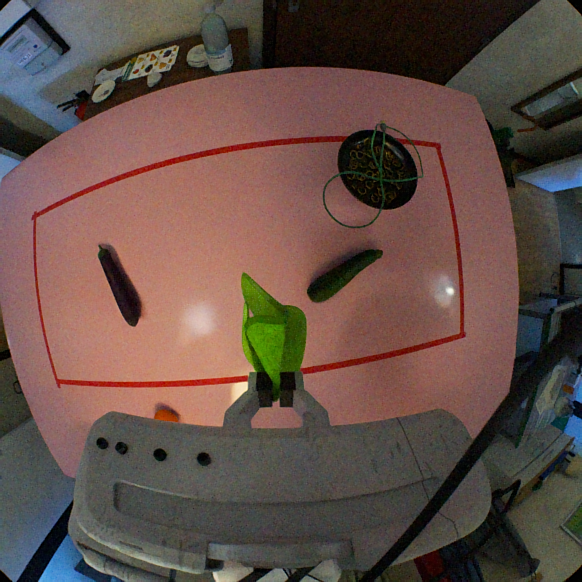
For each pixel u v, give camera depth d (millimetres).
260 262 557
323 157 546
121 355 550
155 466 81
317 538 60
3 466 497
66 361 537
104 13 272
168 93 497
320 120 536
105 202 513
